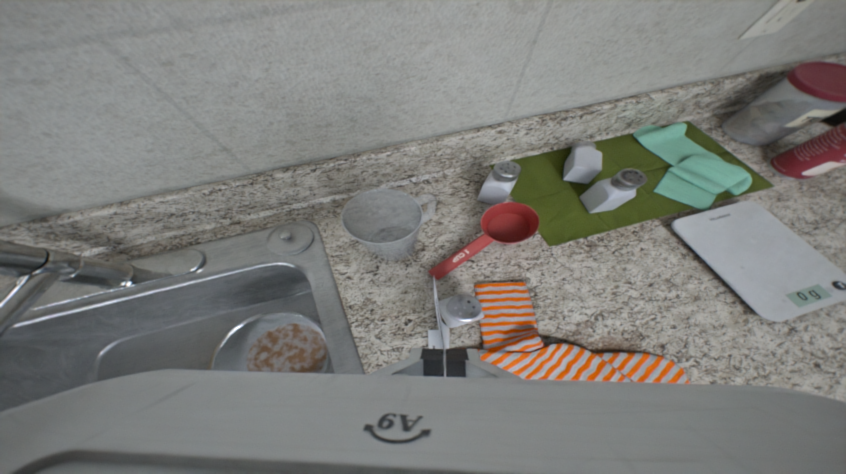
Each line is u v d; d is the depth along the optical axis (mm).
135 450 52
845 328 387
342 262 442
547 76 385
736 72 503
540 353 352
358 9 246
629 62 403
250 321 545
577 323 394
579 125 497
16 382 461
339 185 470
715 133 565
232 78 273
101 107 265
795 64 512
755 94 567
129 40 223
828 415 60
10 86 231
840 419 59
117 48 226
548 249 449
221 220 473
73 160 310
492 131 444
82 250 446
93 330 505
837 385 355
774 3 372
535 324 387
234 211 458
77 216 374
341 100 331
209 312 594
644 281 422
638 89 471
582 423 58
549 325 394
